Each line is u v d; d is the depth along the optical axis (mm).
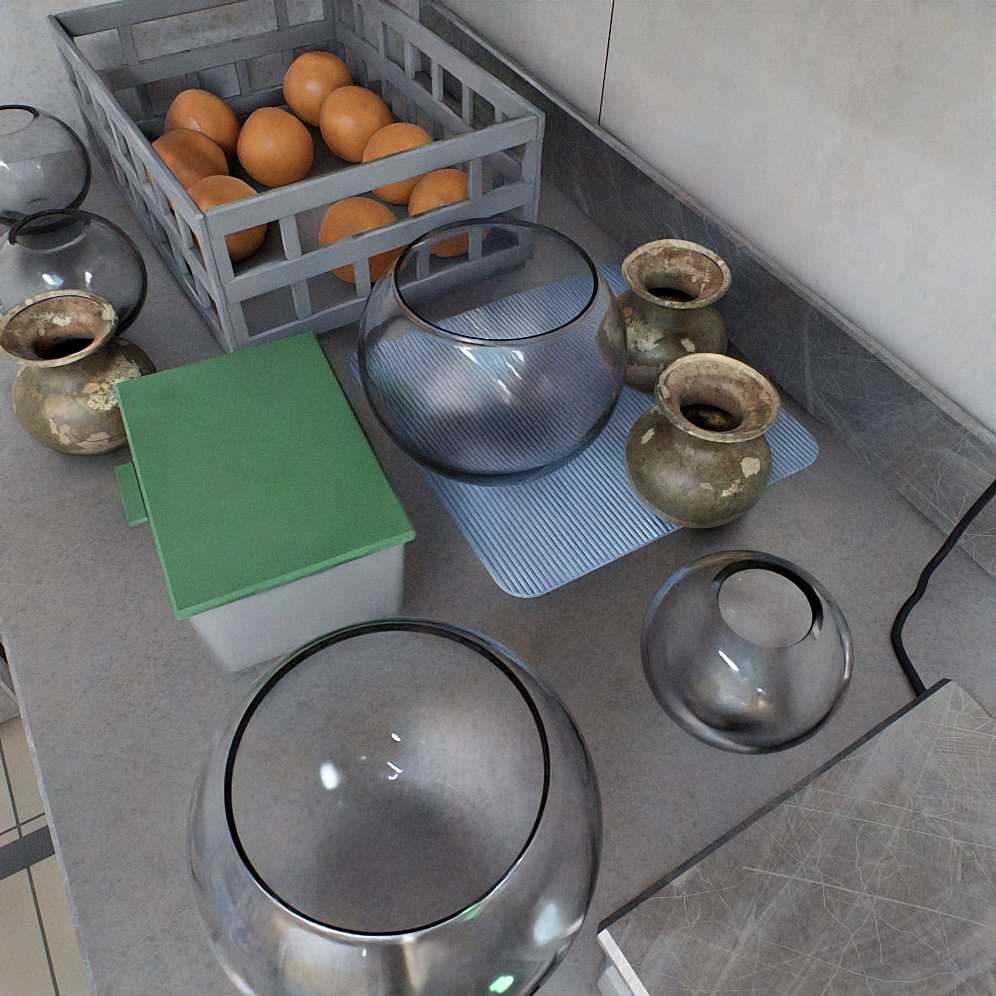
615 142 797
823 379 671
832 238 629
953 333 569
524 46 884
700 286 663
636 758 510
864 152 577
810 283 664
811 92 596
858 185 591
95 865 463
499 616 571
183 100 846
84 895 453
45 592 573
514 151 957
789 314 677
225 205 606
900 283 591
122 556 594
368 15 1011
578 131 833
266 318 742
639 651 557
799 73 599
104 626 558
